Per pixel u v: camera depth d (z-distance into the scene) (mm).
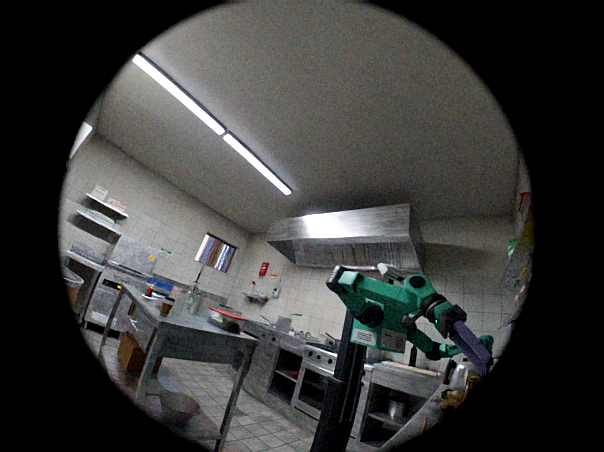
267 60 1497
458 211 2454
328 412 899
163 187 3840
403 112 1589
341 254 3195
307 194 3076
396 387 1611
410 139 1795
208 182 3557
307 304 3382
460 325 382
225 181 3375
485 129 1447
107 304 2529
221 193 3808
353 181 2543
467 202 2263
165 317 1083
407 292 523
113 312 1807
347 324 1080
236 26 1290
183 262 4063
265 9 1148
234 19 1240
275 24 1239
